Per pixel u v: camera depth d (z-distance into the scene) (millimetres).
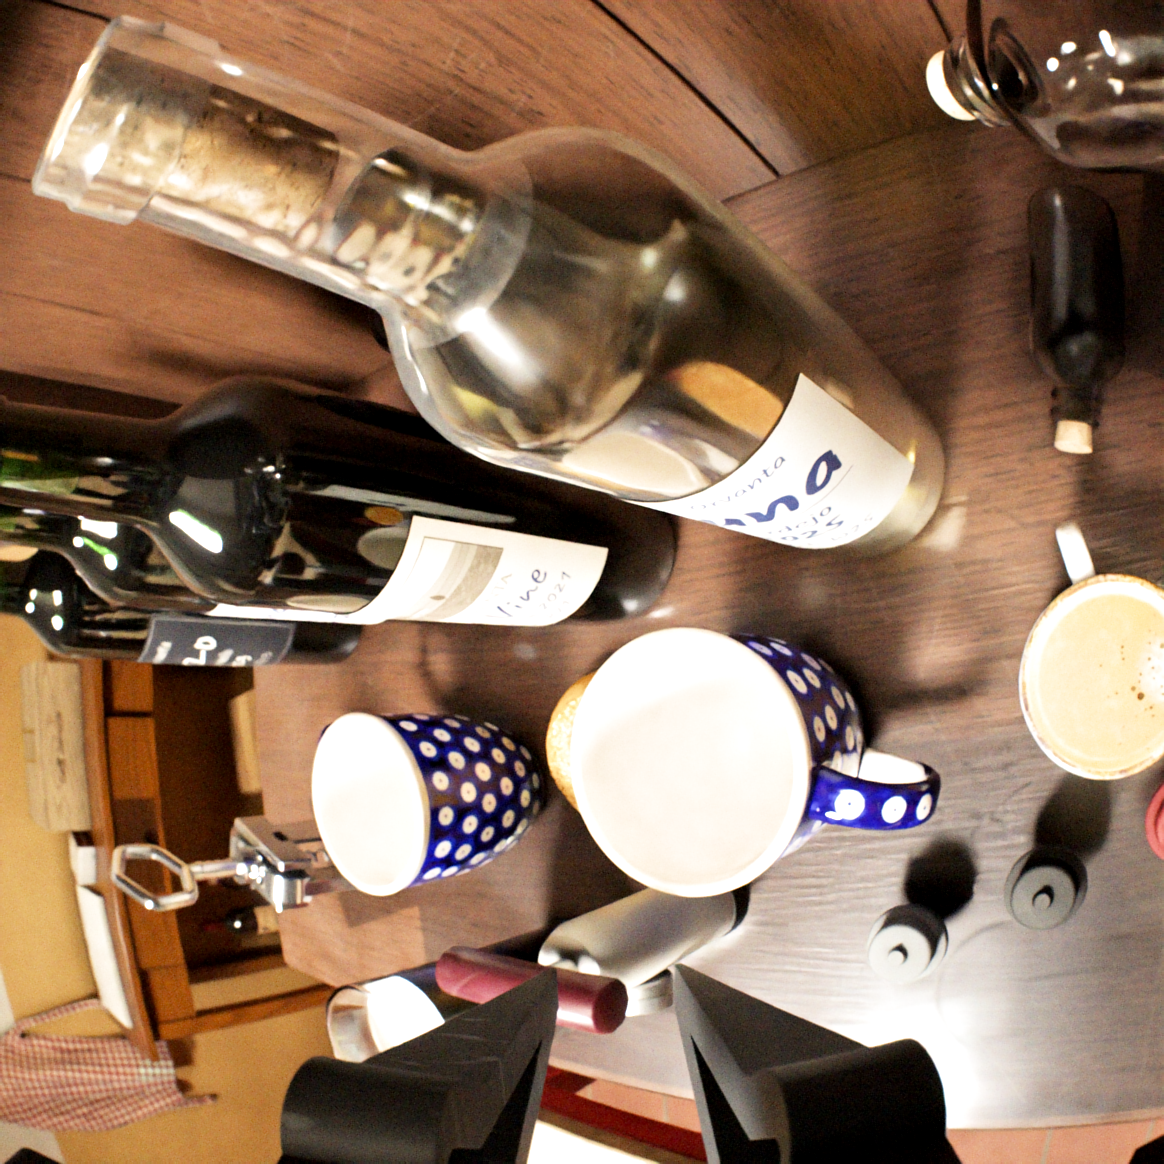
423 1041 98
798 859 304
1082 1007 212
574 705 349
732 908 306
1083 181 238
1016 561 260
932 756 274
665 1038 332
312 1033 1824
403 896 463
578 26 232
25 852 1348
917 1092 64
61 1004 1290
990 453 269
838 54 243
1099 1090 195
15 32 161
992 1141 862
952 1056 243
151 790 1317
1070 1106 201
